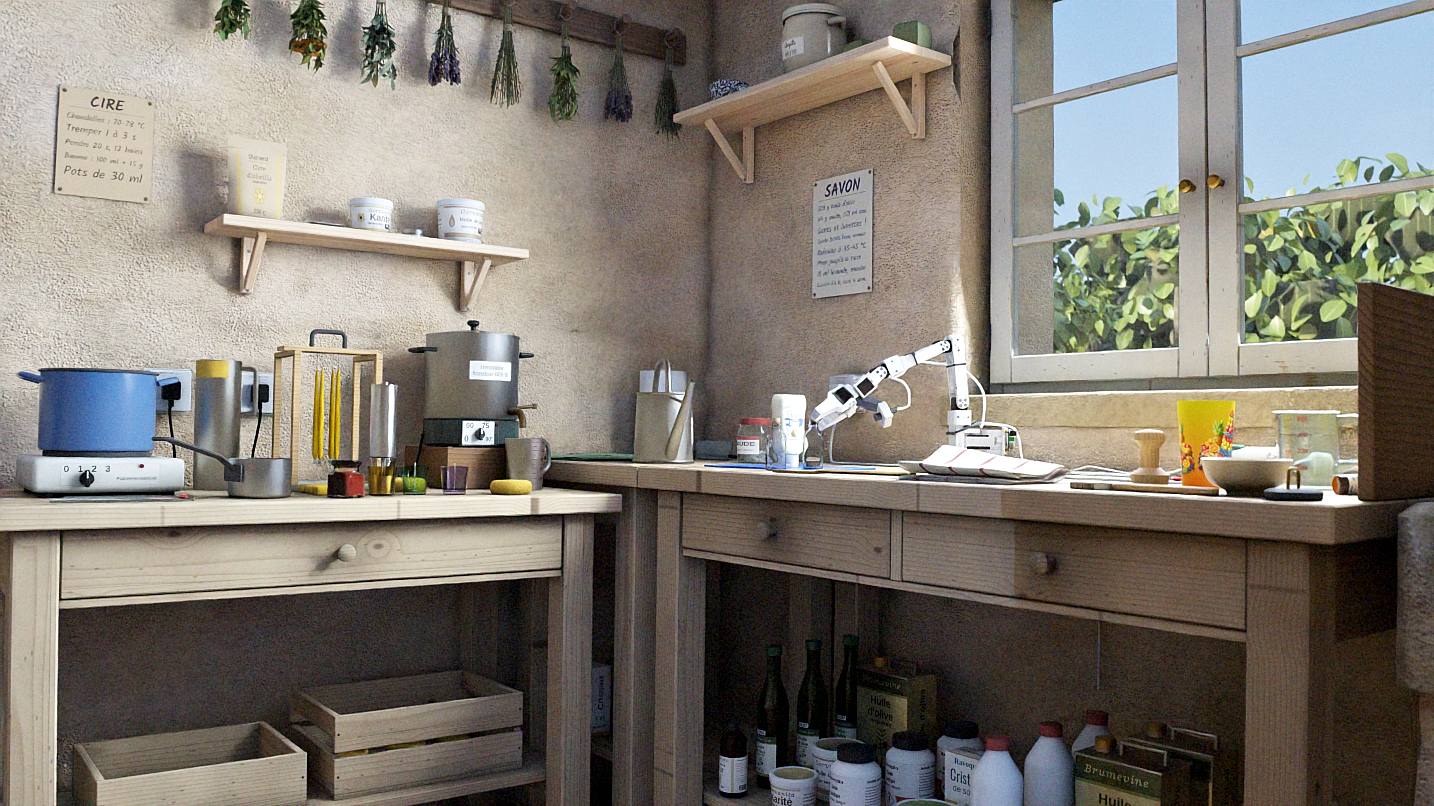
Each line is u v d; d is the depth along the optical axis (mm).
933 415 2563
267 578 1974
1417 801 1275
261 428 2486
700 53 3251
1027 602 1611
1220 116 2129
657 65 3146
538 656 2748
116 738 2304
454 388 2504
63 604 1782
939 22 2576
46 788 1749
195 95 2417
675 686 2266
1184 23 2192
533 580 2745
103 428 2021
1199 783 1747
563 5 2902
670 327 3180
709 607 3064
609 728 2734
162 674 2362
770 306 3034
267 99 2527
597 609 3022
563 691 2321
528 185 2909
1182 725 2065
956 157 2544
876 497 1806
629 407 3080
